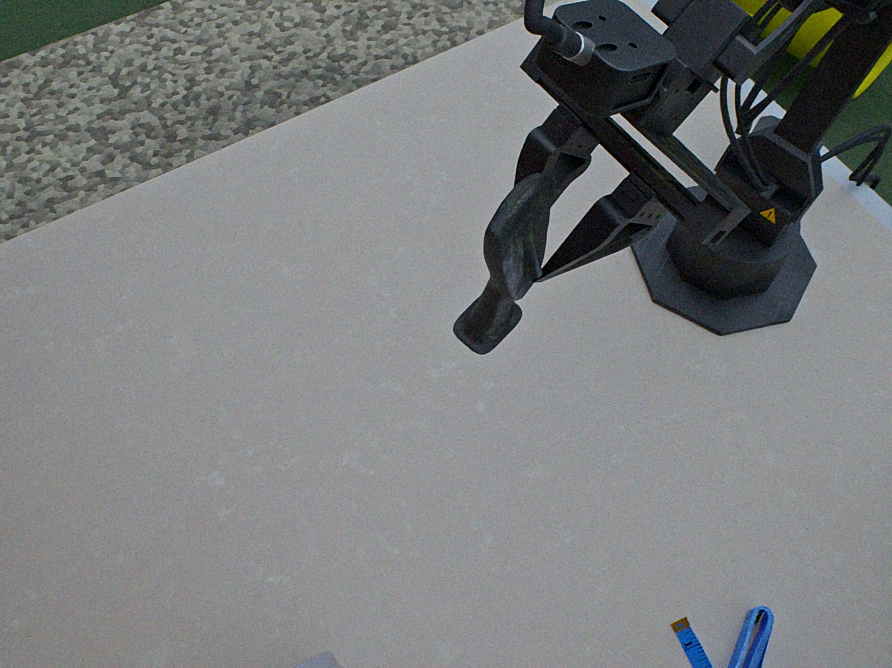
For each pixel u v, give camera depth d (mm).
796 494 794
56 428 820
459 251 931
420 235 941
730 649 724
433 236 941
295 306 893
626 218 412
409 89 1054
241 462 804
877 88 2140
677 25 377
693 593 747
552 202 476
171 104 2106
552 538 770
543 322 886
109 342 868
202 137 2053
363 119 1028
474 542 768
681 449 816
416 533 771
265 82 2149
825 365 864
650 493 793
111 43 2212
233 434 819
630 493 793
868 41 683
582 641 726
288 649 720
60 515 777
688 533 774
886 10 664
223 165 989
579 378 853
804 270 911
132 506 782
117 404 833
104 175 1990
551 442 818
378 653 719
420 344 871
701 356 867
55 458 805
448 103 1043
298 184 976
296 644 722
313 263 921
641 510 785
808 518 783
